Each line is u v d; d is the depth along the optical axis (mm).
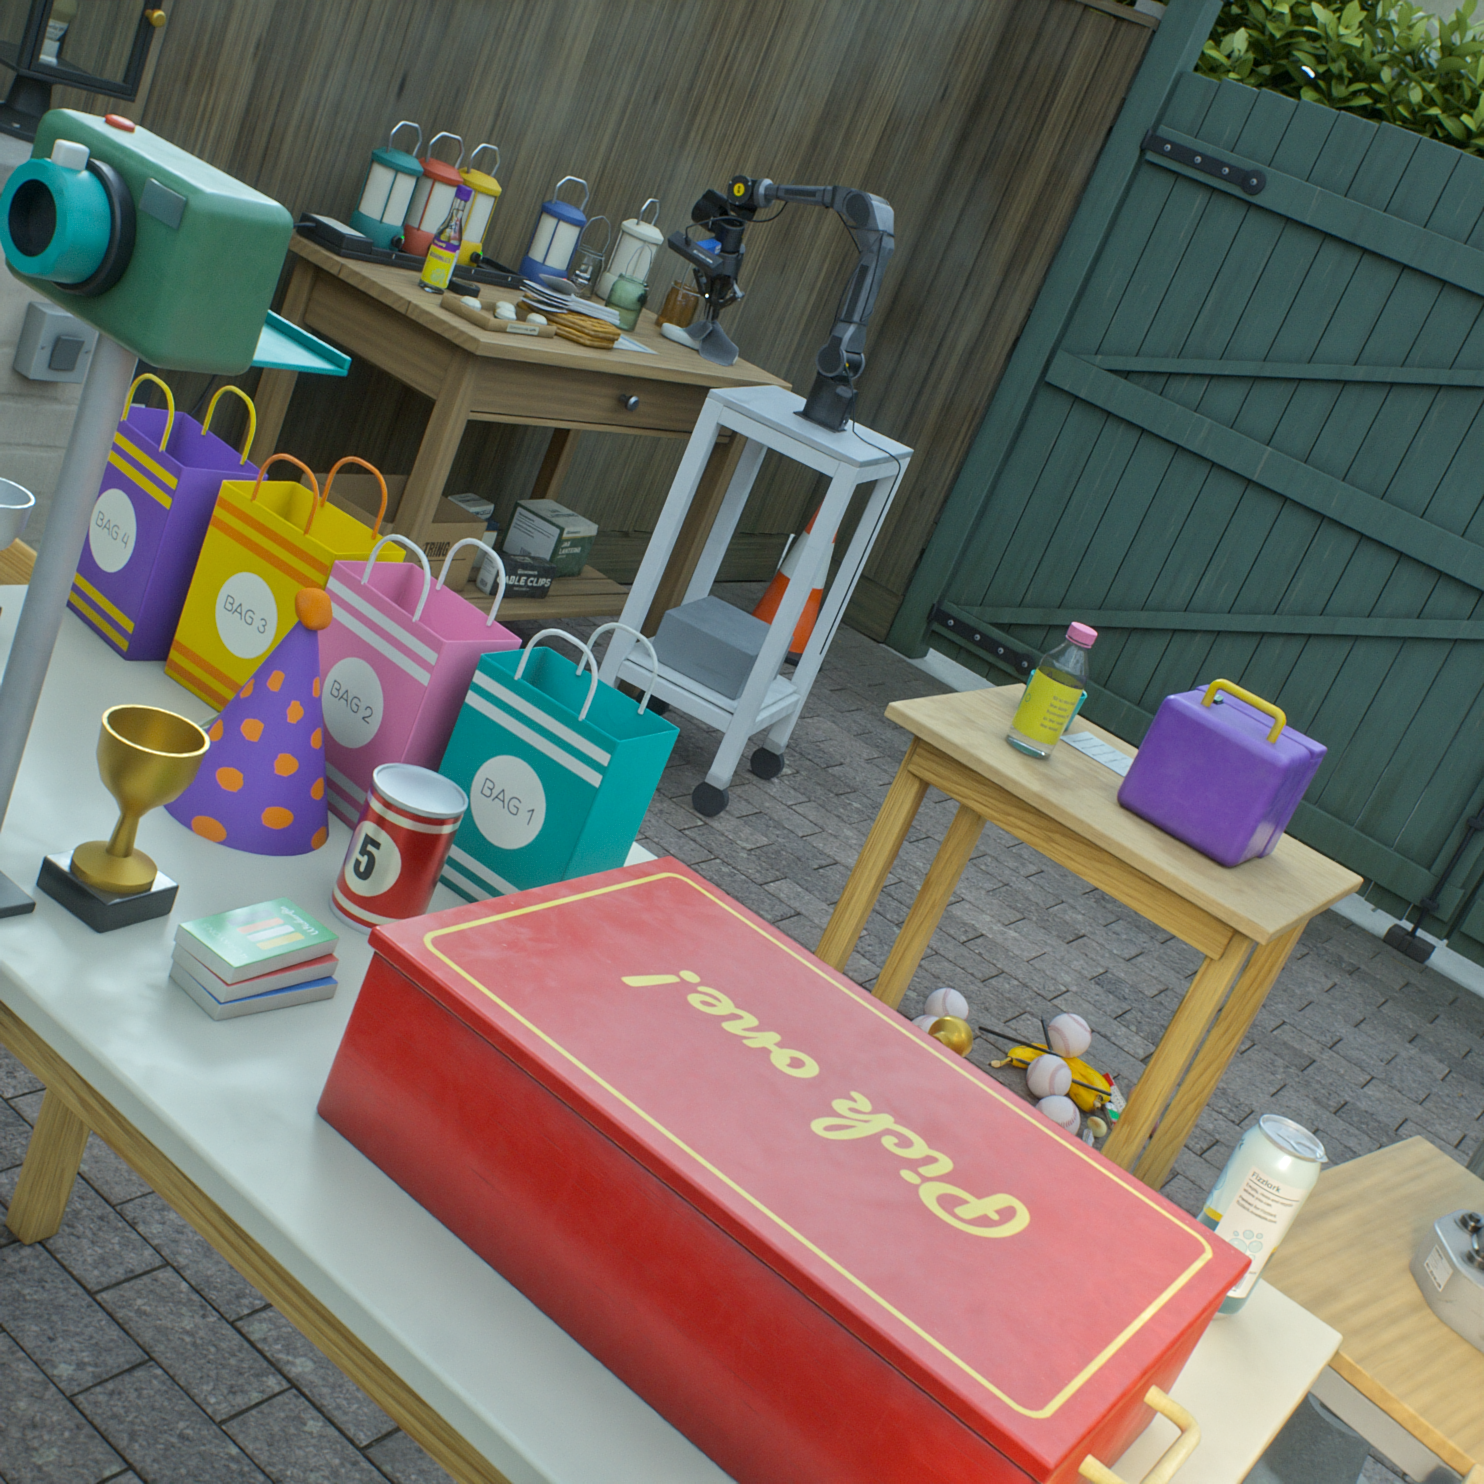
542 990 1012
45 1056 1107
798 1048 1064
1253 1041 3657
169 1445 1725
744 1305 892
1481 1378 1414
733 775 3883
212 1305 1916
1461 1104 3771
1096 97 4825
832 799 3978
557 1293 955
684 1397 916
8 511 1357
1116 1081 3238
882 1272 891
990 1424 821
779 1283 880
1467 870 4485
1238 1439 1100
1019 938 3669
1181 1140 2749
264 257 952
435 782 1264
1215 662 4809
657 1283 920
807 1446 878
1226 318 4730
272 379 3355
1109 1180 1063
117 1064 1015
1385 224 4480
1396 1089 3712
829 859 3664
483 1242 980
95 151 943
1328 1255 1500
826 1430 872
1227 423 4747
